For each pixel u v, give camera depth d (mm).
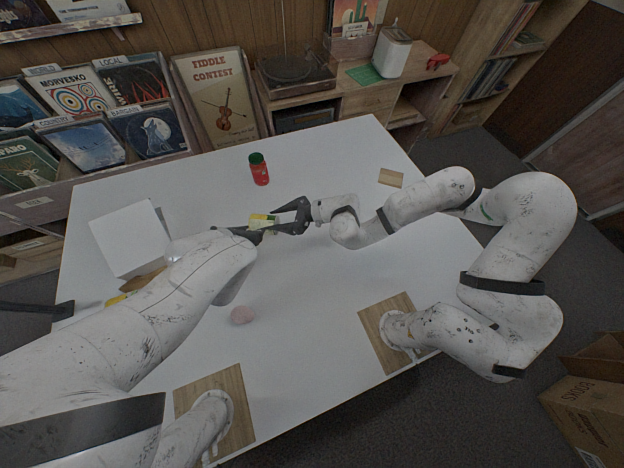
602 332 1398
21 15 840
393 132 2199
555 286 1585
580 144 1803
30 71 976
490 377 363
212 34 1151
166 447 318
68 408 115
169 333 209
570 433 1133
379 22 1367
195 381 579
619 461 955
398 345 615
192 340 633
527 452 1142
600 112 1642
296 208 658
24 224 1093
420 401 1244
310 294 705
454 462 1120
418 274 745
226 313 671
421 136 2270
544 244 325
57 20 911
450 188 397
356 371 606
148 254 666
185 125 1141
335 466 1106
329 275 736
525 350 342
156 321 201
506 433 1180
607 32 1460
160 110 1041
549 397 1211
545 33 1707
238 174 940
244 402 561
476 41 1605
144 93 1148
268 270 740
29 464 92
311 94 1219
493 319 370
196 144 1263
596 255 1714
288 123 1319
